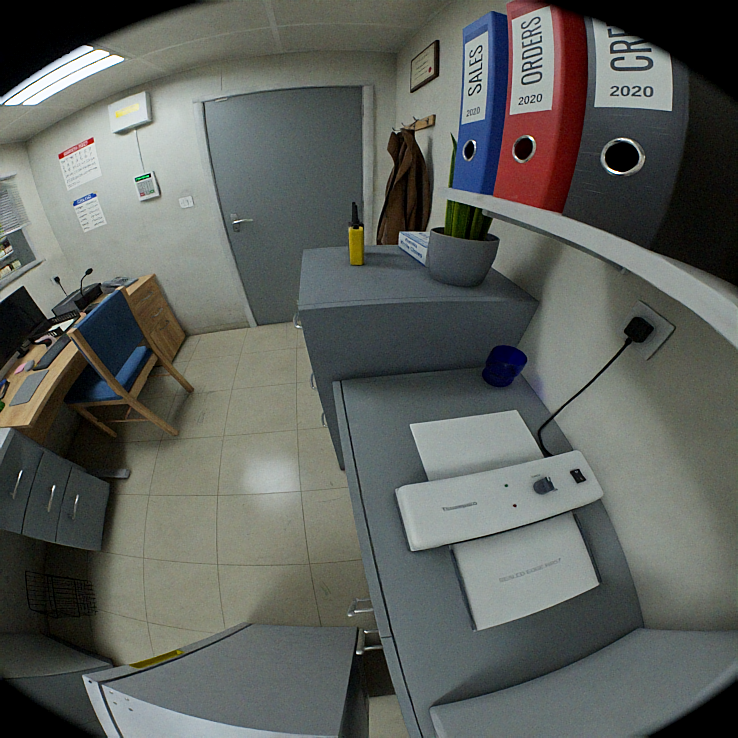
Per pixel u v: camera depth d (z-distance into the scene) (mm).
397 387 640
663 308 274
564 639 226
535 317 591
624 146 78
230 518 1083
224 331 2125
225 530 1038
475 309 550
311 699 203
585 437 486
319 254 738
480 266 519
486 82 100
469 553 340
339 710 167
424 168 811
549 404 596
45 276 1020
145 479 1183
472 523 340
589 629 229
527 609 260
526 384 649
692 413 251
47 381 751
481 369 686
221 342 2016
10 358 839
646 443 337
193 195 1144
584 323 448
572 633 232
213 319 2013
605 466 428
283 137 943
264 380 1715
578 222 125
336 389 637
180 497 1134
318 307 501
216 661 320
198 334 2104
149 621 630
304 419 1502
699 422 239
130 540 925
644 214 83
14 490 472
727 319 60
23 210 587
